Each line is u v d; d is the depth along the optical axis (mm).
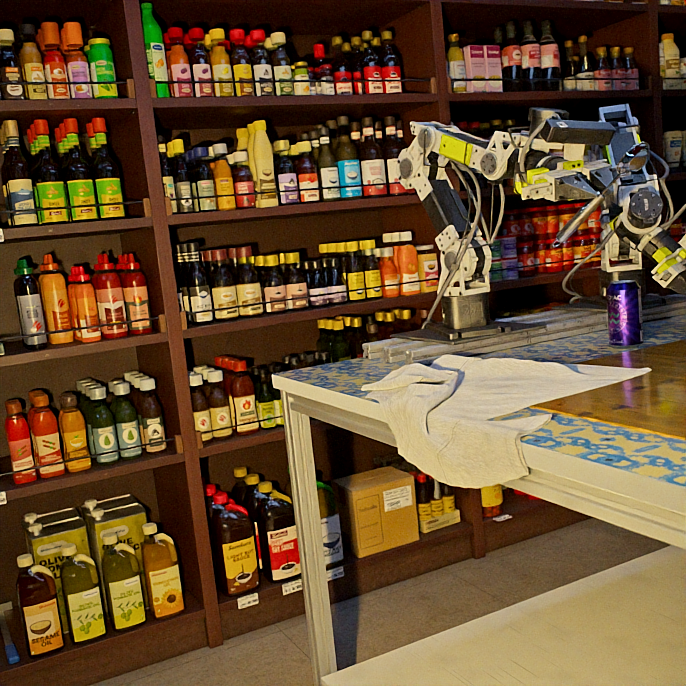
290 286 2357
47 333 2016
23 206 1998
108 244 2450
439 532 2644
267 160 2278
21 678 2066
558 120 1320
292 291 2358
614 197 1662
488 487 2713
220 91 2209
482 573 2582
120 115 2148
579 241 2860
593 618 1766
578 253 2867
